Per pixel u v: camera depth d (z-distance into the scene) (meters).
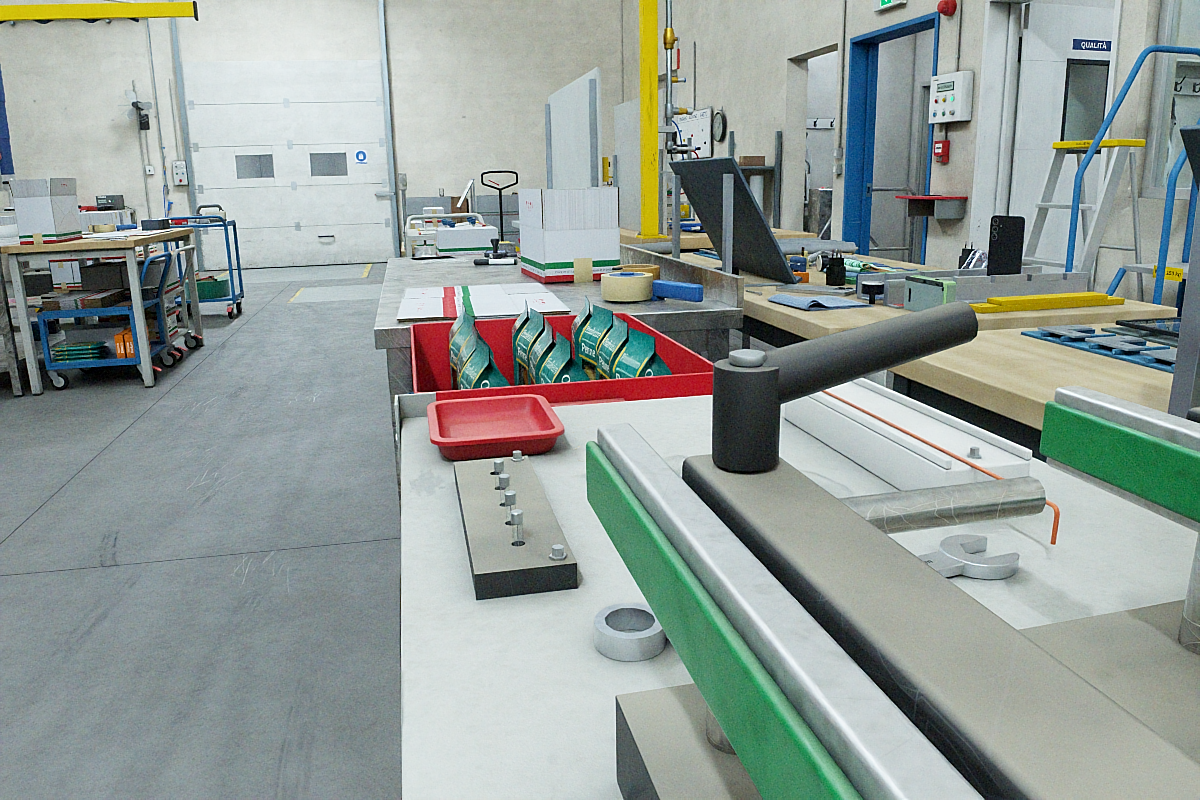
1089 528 0.469
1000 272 1.731
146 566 2.490
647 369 1.033
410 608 0.397
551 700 0.324
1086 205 3.424
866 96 6.170
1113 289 3.403
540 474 0.577
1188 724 0.244
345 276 10.466
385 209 11.967
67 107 10.805
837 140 6.400
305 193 11.674
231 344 6.065
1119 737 0.112
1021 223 1.670
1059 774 0.106
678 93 9.955
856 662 0.144
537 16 11.853
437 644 0.366
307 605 2.250
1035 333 1.297
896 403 0.625
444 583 0.422
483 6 11.662
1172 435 0.264
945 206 4.953
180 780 1.571
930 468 0.497
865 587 0.157
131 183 11.210
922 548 0.450
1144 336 1.262
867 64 6.111
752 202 1.870
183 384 4.844
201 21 10.920
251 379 4.935
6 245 4.508
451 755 0.293
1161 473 0.265
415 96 11.758
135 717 1.763
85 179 11.067
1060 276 1.702
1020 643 0.137
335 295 8.661
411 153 11.934
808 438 0.645
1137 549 0.440
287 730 1.724
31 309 8.250
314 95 11.389
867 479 0.555
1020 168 4.810
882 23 5.659
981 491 0.243
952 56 4.963
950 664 0.131
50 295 7.080
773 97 7.437
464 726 0.309
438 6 11.532
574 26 11.997
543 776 0.282
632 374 1.040
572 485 0.555
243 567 2.481
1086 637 0.295
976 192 4.849
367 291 8.924
